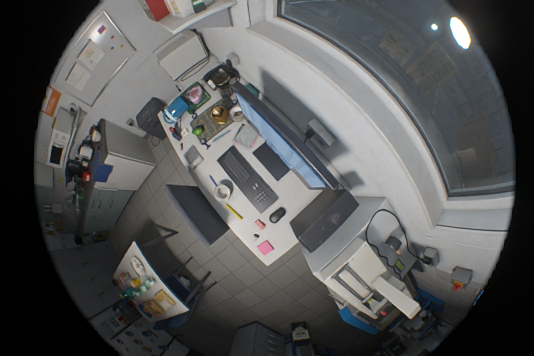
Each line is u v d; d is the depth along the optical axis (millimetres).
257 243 799
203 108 926
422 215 372
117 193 1141
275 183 853
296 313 1321
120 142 1008
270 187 850
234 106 871
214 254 1456
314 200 804
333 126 590
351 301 411
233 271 1428
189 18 283
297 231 586
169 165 1608
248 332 1064
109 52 352
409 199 417
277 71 593
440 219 297
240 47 626
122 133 1101
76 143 495
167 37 785
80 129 494
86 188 651
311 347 1032
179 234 1479
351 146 579
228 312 1307
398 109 331
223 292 1369
